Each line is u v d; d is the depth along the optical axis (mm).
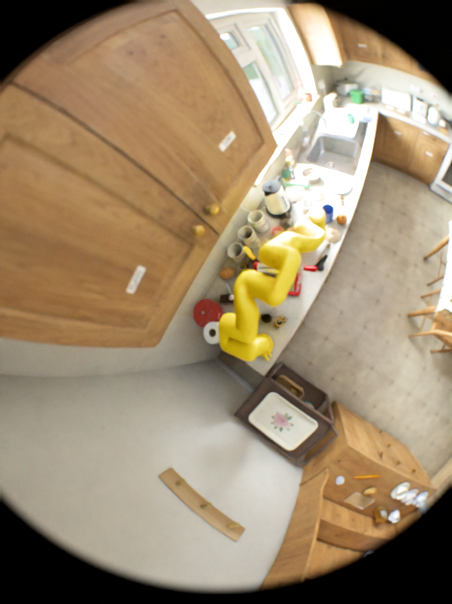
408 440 678
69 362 646
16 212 149
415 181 1092
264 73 621
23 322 225
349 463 515
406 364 1000
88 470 316
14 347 388
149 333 556
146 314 513
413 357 971
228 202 528
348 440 635
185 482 480
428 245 1019
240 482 583
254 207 1148
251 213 1036
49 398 471
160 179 337
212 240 566
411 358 982
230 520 327
